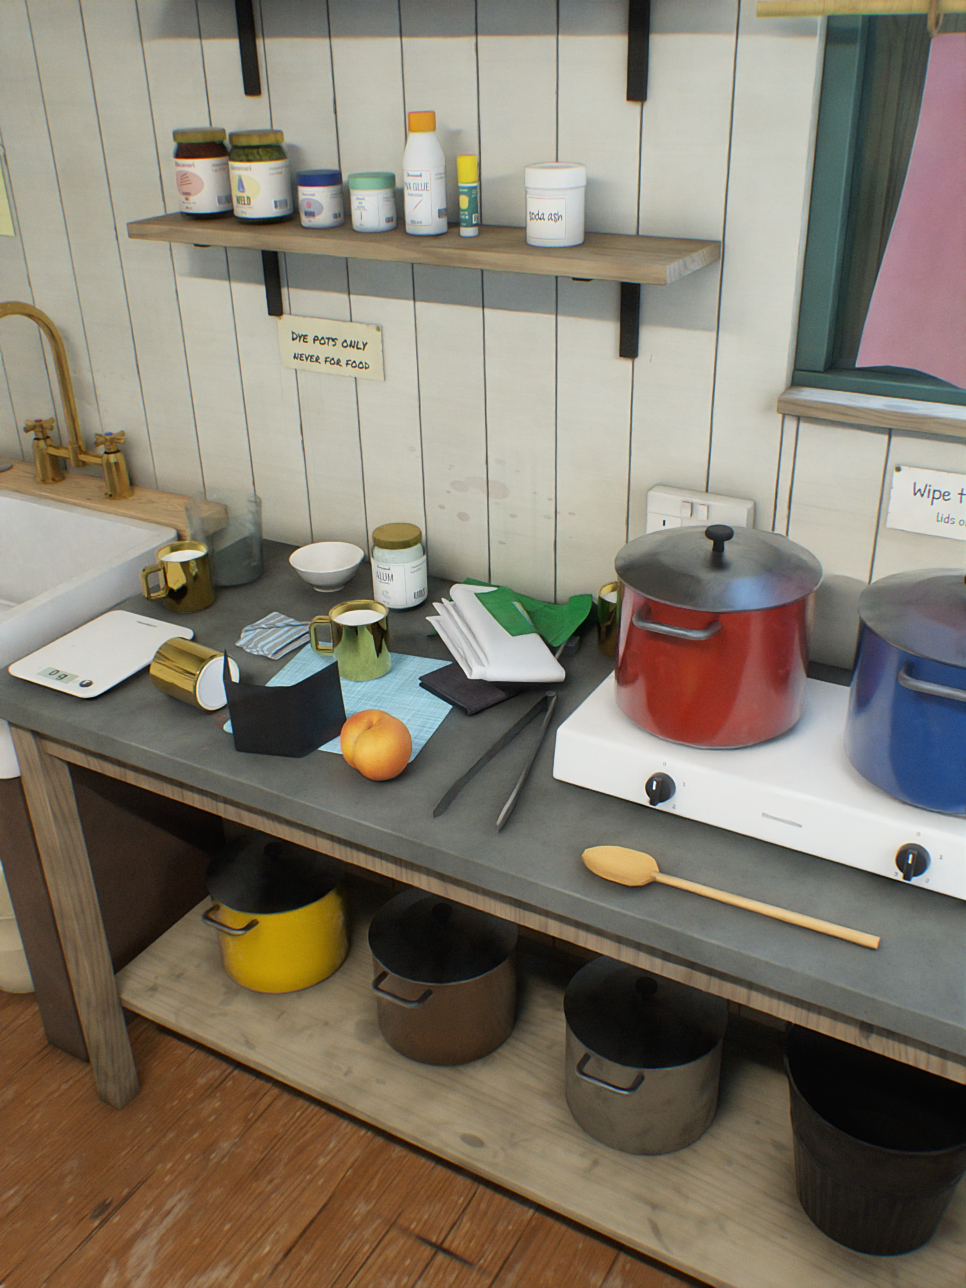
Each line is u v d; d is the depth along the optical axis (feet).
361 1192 6.397
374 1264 6.032
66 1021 7.138
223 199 5.855
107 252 6.816
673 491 5.609
